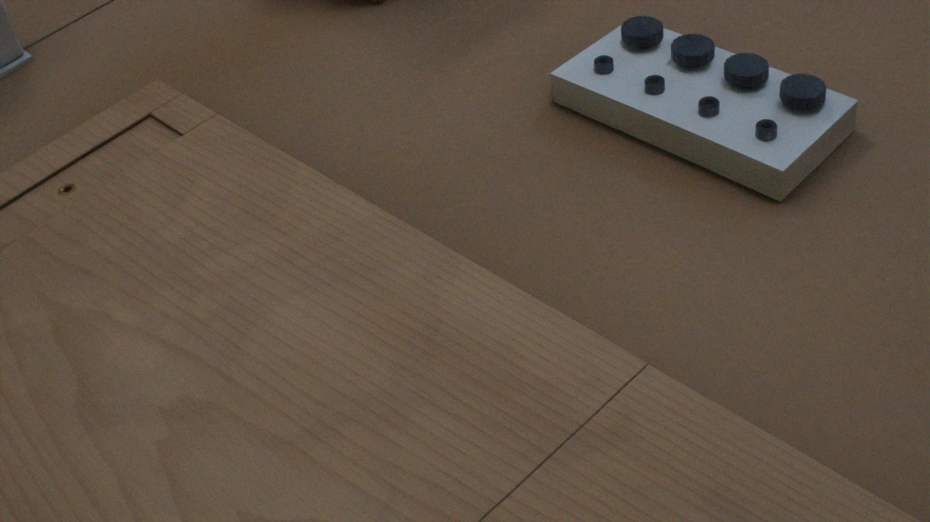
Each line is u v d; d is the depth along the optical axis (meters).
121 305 0.387
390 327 0.359
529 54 0.509
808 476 0.291
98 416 0.346
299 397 0.341
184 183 0.439
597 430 0.314
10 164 0.505
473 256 0.407
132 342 0.371
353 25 0.555
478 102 0.484
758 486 0.291
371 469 0.315
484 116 0.475
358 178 0.454
